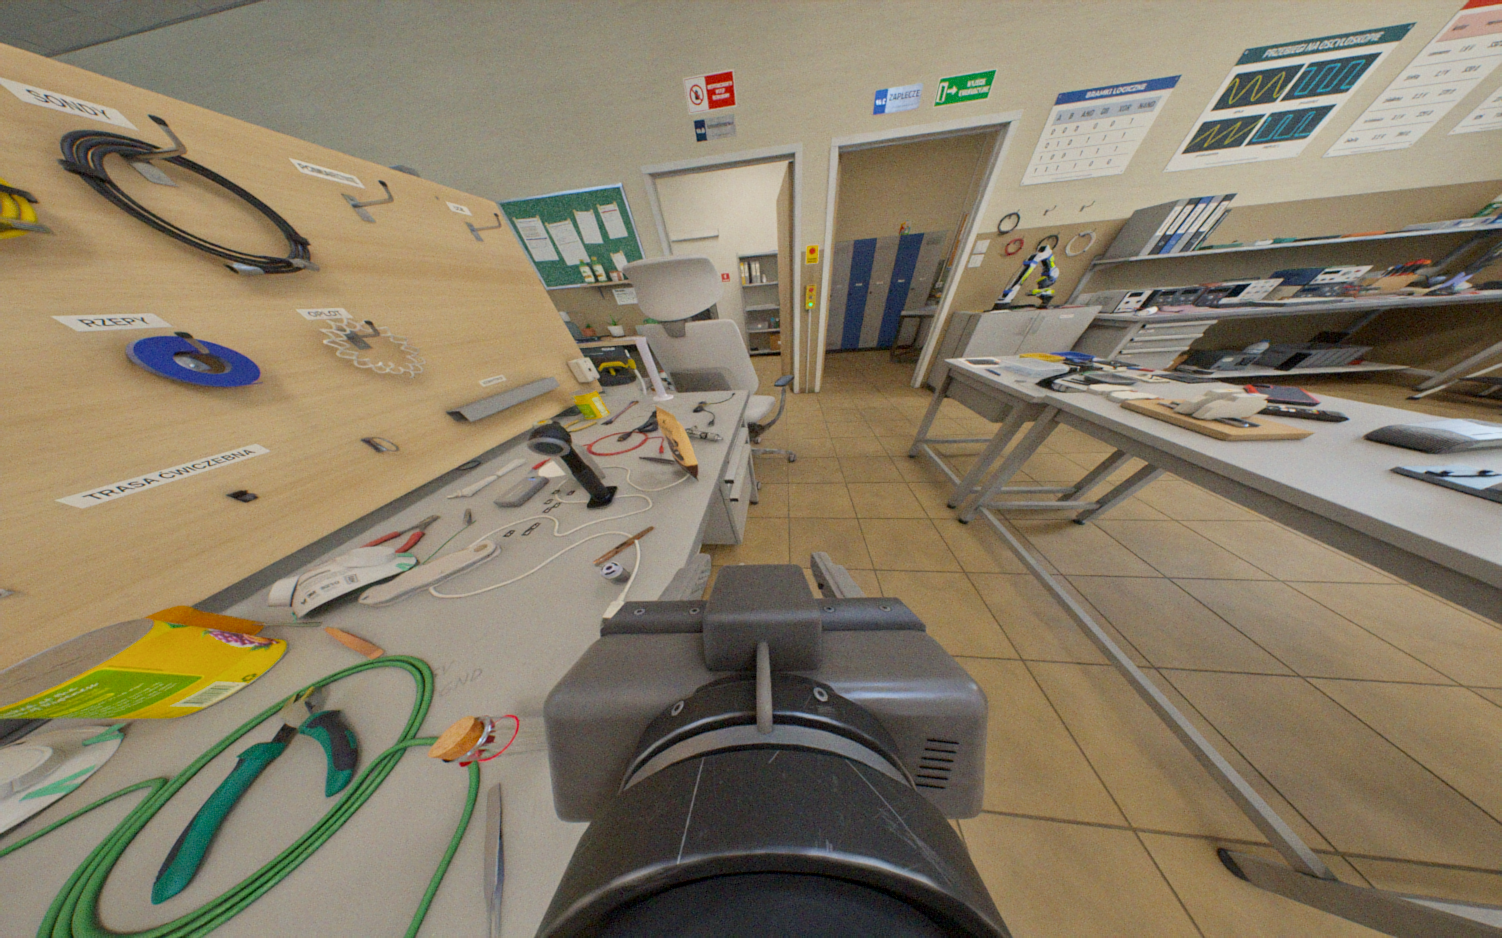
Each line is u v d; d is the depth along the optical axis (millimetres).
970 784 66
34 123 254
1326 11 1333
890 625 92
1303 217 1840
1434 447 453
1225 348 2460
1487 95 1468
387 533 457
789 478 1662
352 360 438
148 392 297
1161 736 644
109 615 278
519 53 1571
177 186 313
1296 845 438
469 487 551
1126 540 1111
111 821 199
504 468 611
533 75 1624
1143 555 1049
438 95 1702
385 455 471
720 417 799
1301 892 425
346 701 253
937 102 1599
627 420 833
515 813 188
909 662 75
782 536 1266
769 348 5264
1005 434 989
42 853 188
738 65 1553
